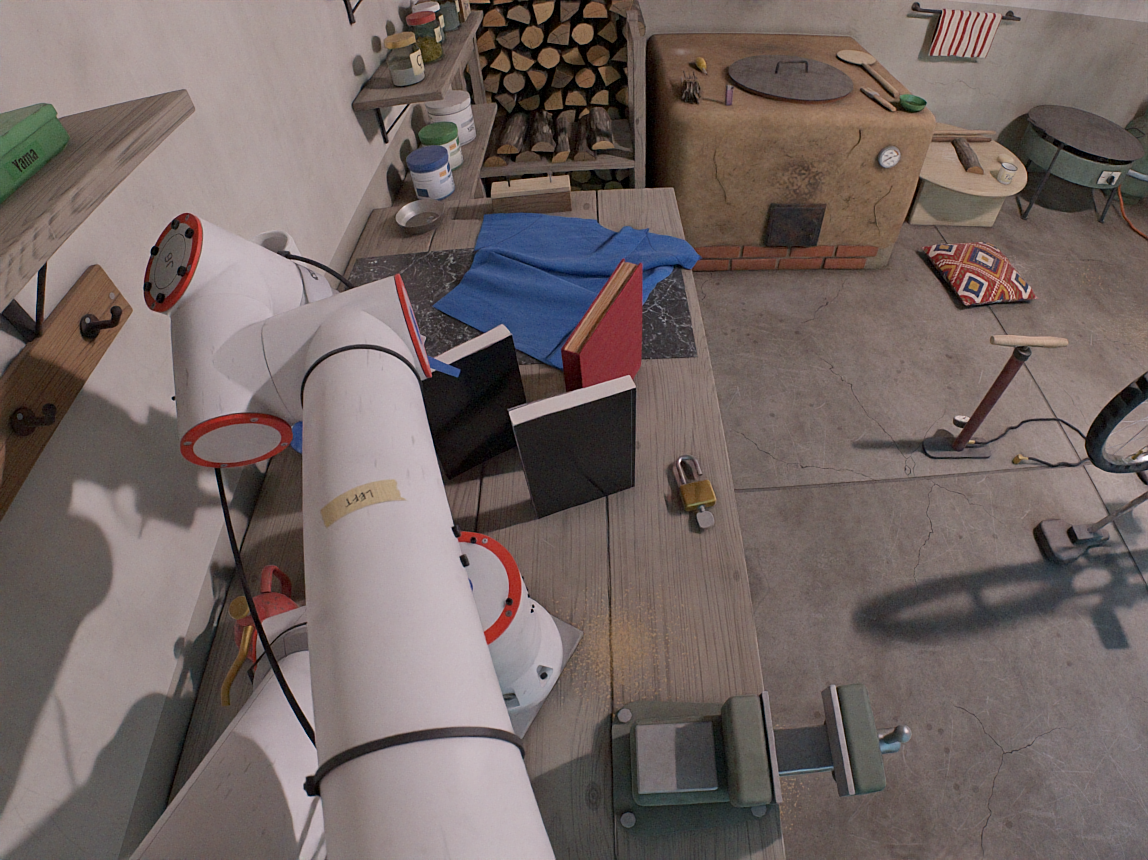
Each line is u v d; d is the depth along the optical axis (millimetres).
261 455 406
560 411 636
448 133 1472
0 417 408
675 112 1929
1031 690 1294
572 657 666
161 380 636
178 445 663
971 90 2613
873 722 478
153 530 607
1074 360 2007
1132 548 1503
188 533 669
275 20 863
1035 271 2361
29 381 438
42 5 439
